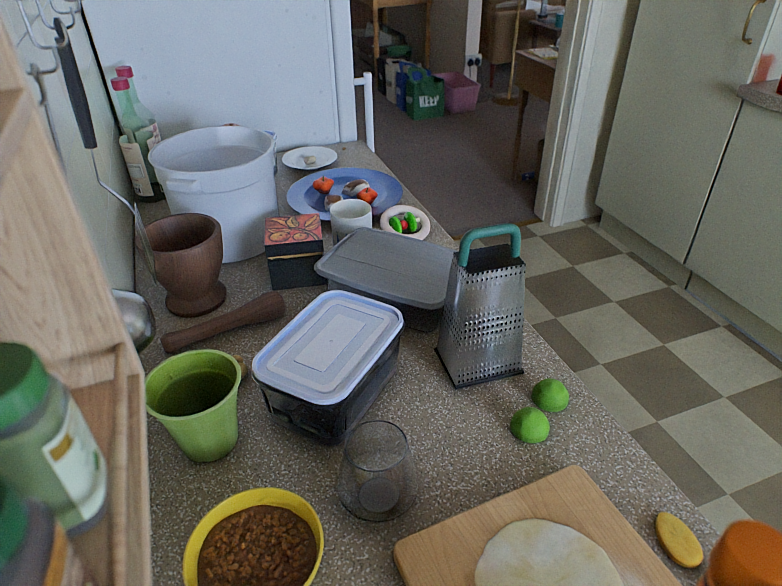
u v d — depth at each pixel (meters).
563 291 2.499
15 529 0.210
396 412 0.772
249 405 0.787
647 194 2.485
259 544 0.585
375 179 1.327
